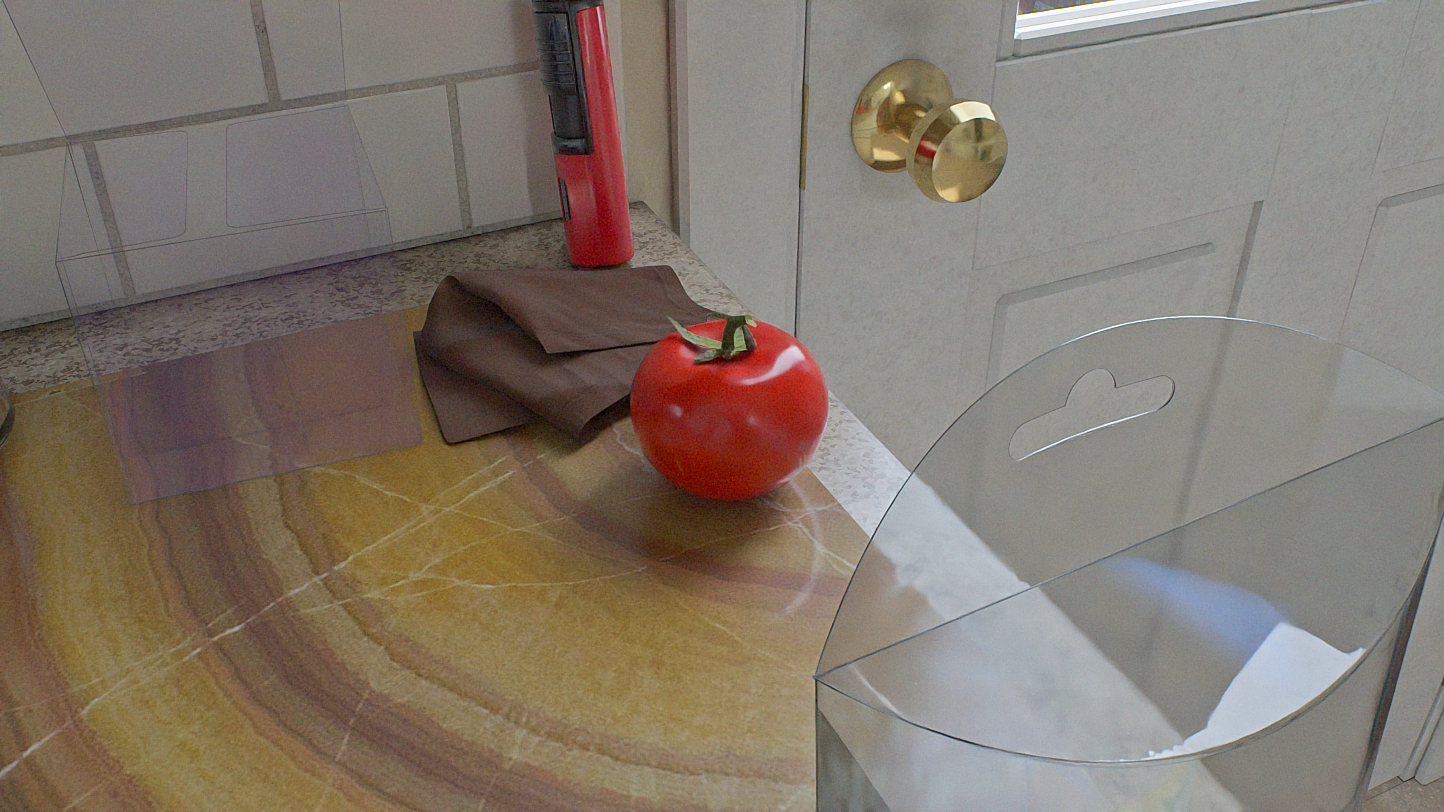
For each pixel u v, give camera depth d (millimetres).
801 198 722
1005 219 794
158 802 352
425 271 606
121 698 383
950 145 659
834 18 671
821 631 407
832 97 695
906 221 761
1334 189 915
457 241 631
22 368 538
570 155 579
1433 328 1064
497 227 638
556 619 411
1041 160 782
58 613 412
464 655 398
